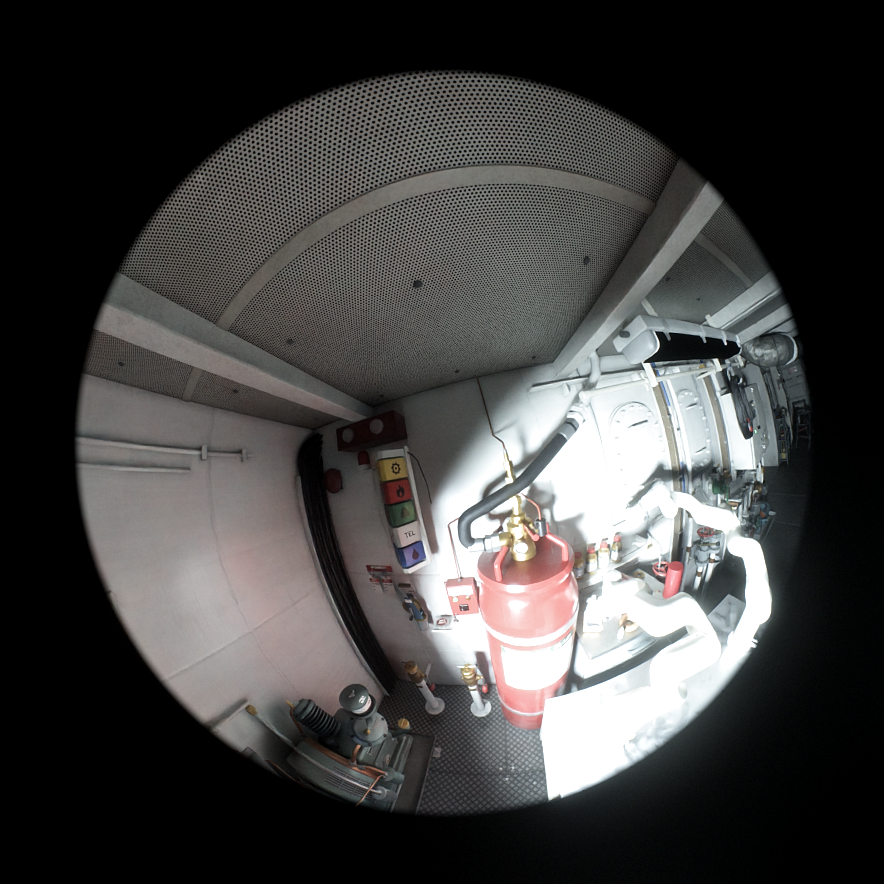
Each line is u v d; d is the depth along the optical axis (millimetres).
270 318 255
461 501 851
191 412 289
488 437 862
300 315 294
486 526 817
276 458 729
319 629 558
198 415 322
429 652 760
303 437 956
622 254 185
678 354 261
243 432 549
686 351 234
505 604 420
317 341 399
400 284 314
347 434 817
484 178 100
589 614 390
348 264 226
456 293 371
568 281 321
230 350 224
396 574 864
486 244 237
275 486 686
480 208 158
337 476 923
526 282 341
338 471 948
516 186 108
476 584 767
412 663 578
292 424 864
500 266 295
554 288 354
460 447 880
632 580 315
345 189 87
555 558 463
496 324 513
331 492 922
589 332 483
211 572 234
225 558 316
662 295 253
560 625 335
